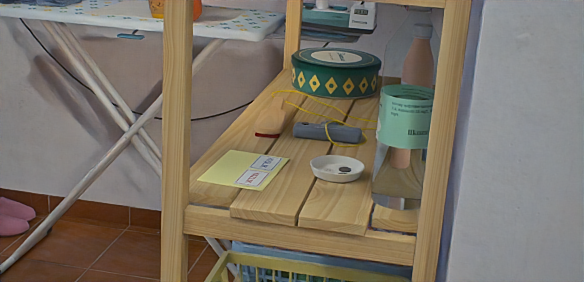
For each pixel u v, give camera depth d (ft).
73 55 8.421
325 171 4.552
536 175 3.481
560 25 3.276
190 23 3.894
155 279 9.118
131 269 9.302
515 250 3.602
